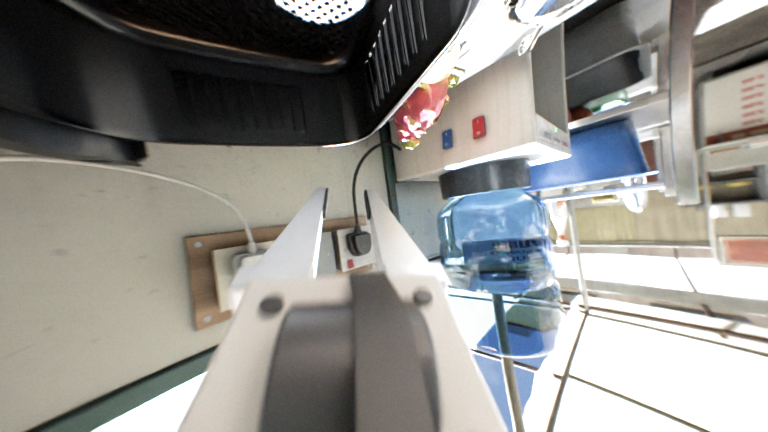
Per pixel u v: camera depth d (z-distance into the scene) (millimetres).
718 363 2046
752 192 4363
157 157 336
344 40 275
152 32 248
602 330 2455
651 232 5001
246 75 280
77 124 213
